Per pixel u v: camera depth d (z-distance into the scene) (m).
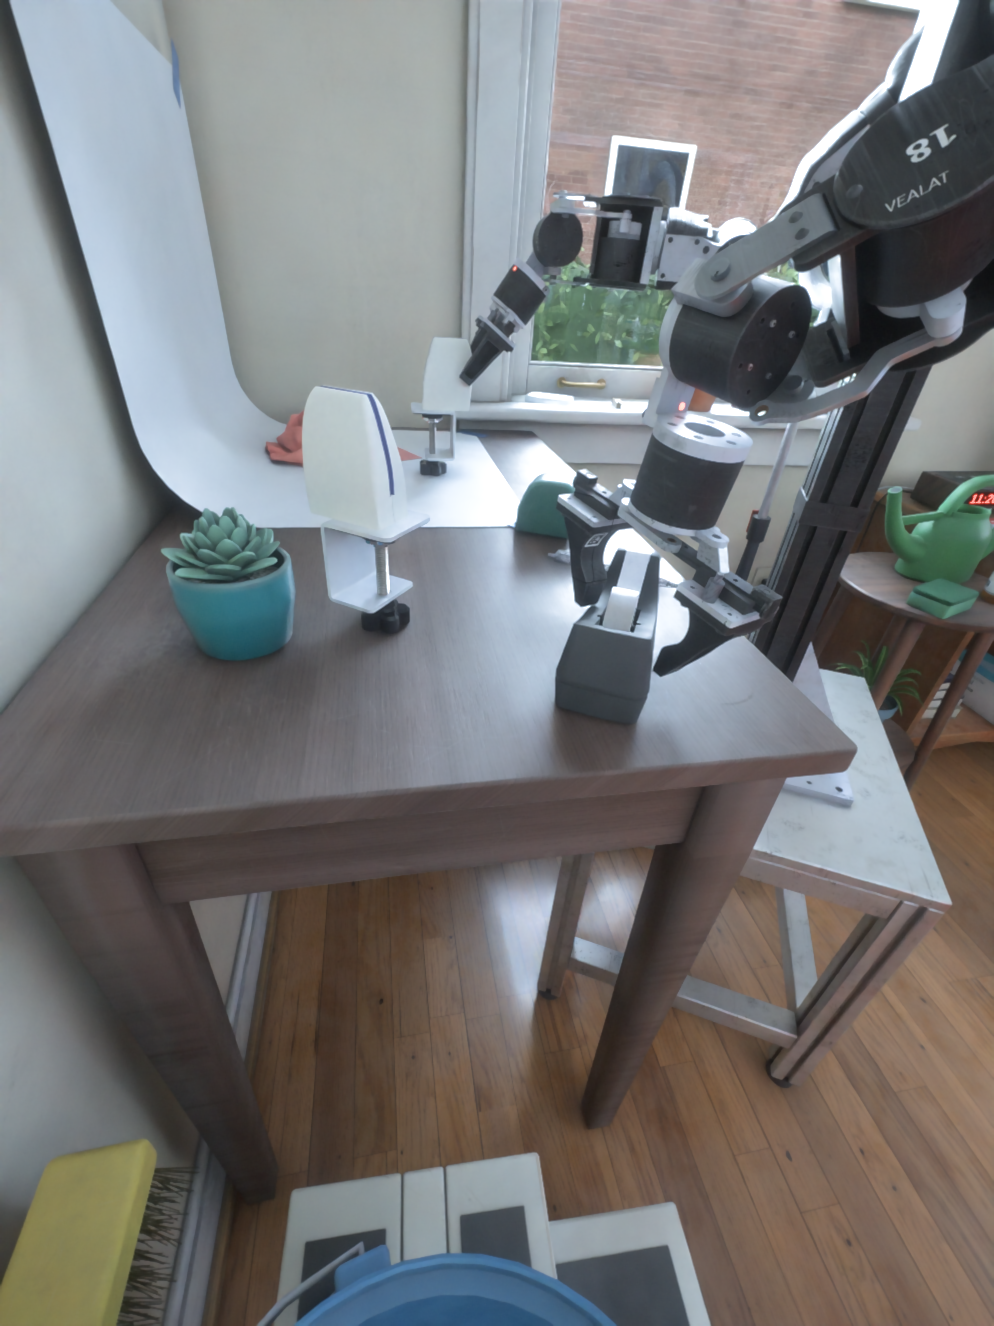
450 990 0.956
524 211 1.055
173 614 0.473
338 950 1.000
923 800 1.399
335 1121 0.802
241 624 0.399
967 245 0.239
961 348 0.282
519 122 0.908
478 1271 0.255
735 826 0.448
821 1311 0.686
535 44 0.878
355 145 0.902
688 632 0.362
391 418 1.129
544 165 1.031
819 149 0.618
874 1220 0.756
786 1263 0.717
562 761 0.356
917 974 1.033
